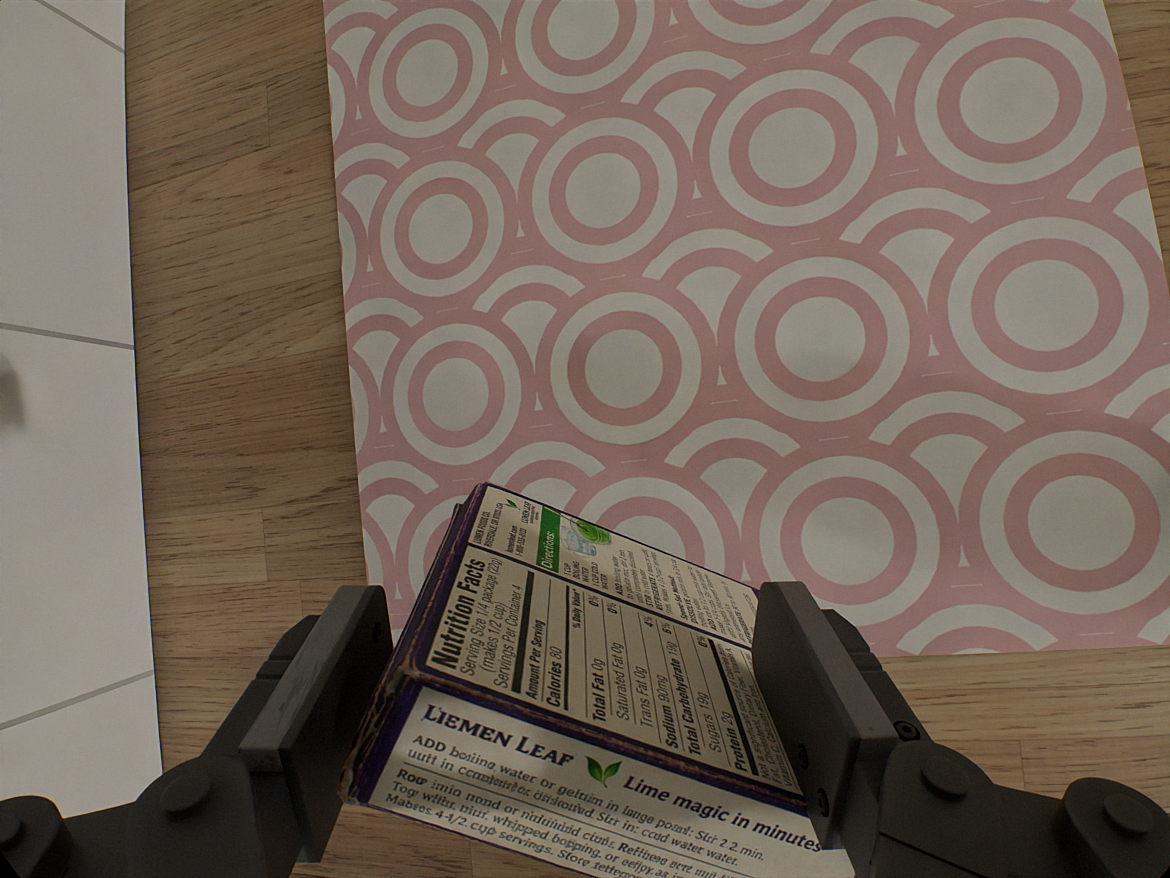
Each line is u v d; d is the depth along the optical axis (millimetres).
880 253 241
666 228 265
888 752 73
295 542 315
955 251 233
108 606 318
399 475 296
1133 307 216
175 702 334
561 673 88
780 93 254
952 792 62
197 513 334
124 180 357
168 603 338
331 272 316
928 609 231
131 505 338
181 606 335
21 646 276
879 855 57
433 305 295
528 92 286
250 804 62
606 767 81
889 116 242
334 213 317
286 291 323
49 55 318
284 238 325
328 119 320
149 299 351
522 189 284
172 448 341
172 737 334
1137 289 216
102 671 311
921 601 232
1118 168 219
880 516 237
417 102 302
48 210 312
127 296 351
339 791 81
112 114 353
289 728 73
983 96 232
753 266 254
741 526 252
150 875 54
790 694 93
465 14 297
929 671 233
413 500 294
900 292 238
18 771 265
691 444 258
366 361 304
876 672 88
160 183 352
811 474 245
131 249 356
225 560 328
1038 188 226
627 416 267
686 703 95
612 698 88
